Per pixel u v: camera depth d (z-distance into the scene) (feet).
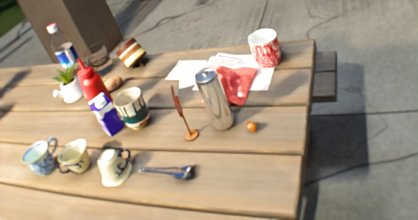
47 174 3.214
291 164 2.517
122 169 2.877
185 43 9.821
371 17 8.106
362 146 5.279
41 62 11.884
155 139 3.190
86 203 2.783
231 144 2.857
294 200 2.268
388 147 5.103
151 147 3.126
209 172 2.686
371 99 6.020
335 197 4.715
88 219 2.635
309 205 4.743
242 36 9.170
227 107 2.956
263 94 3.249
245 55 3.878
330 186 4.887
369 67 6.714
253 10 10.251
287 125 2.843
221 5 11.257
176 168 2.786
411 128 5.239
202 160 2.809
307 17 8.982
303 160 2.548
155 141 3.168
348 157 5.197
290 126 2.825
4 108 4.592
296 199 2.276
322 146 5.523
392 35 7.308
